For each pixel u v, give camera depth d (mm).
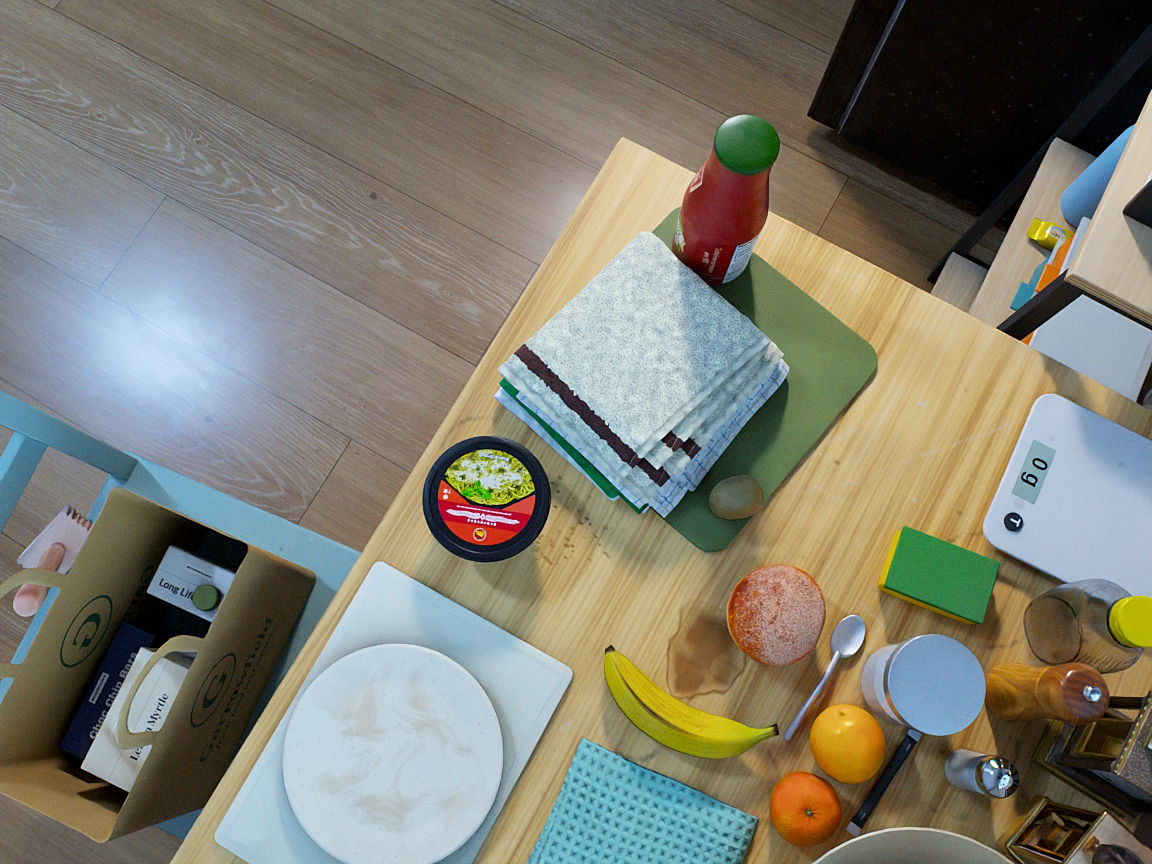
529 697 880
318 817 844
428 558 917
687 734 841
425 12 1925
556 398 901
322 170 1842
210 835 858
